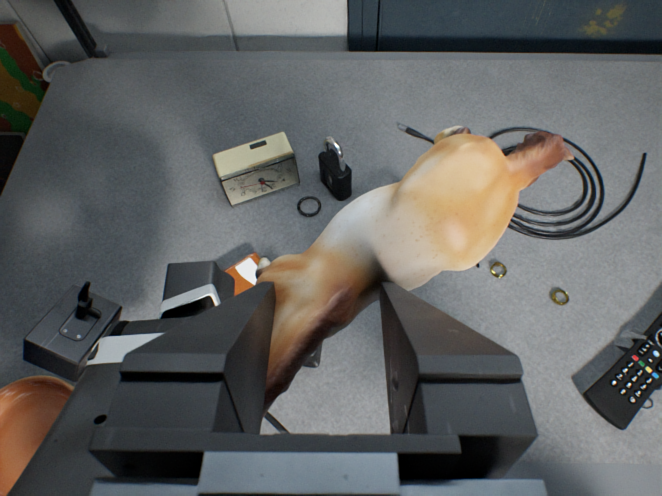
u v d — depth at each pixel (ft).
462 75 2.757
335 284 0.651
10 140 4.333
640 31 3.191
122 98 2.773
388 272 0.656
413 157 2.495
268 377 0.605
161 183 2.478
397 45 3.444
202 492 0.296
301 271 0.677
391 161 2.488
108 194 2.458
